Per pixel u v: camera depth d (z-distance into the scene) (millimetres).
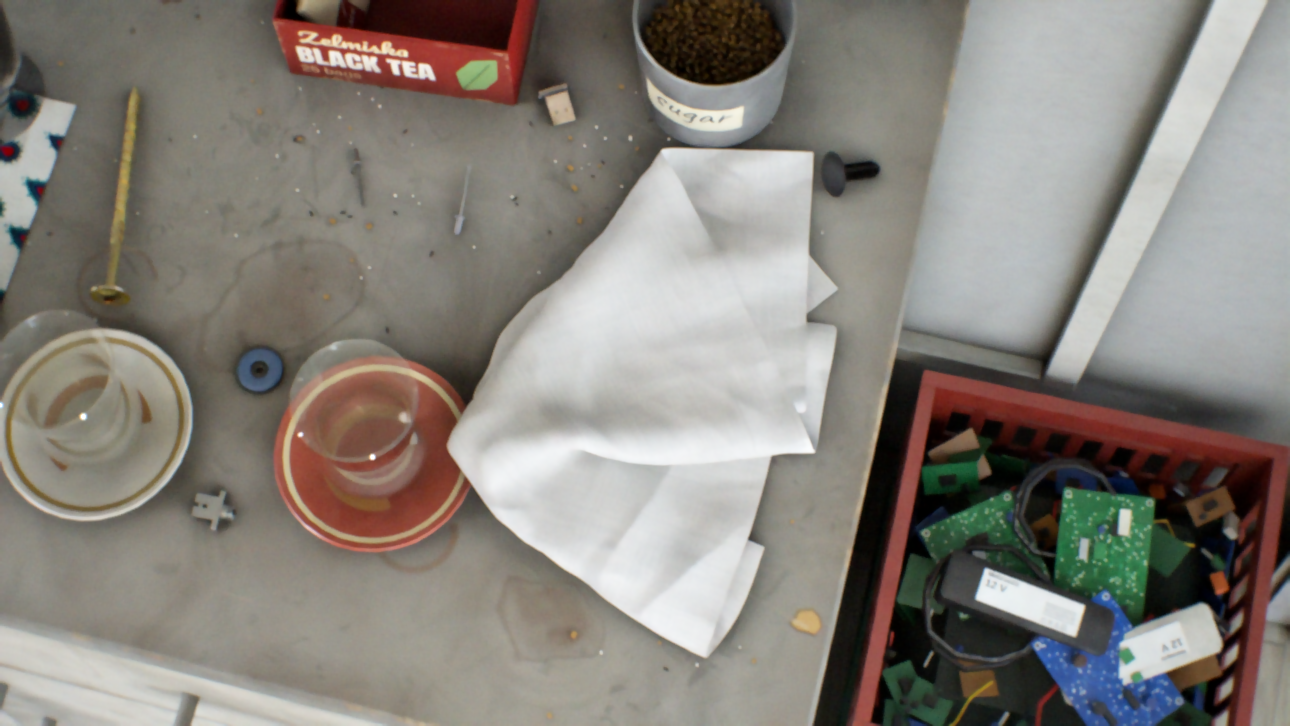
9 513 1146
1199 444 1745
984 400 1762
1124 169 1452
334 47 1191
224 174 1211
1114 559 1737
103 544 1140
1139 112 1376
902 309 1181
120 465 1151
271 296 1186
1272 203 1443
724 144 1205
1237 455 1749
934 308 1750
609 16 1241
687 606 1114
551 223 1199
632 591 1112
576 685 1114
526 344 1152
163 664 1131
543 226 1198
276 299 1185
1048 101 1392
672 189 1191
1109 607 1713
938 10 1241
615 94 1225
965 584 1706
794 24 1146
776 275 1177
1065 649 1707
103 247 1197
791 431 1141
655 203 1188
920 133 1215
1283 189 1421
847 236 1195
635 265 1173
